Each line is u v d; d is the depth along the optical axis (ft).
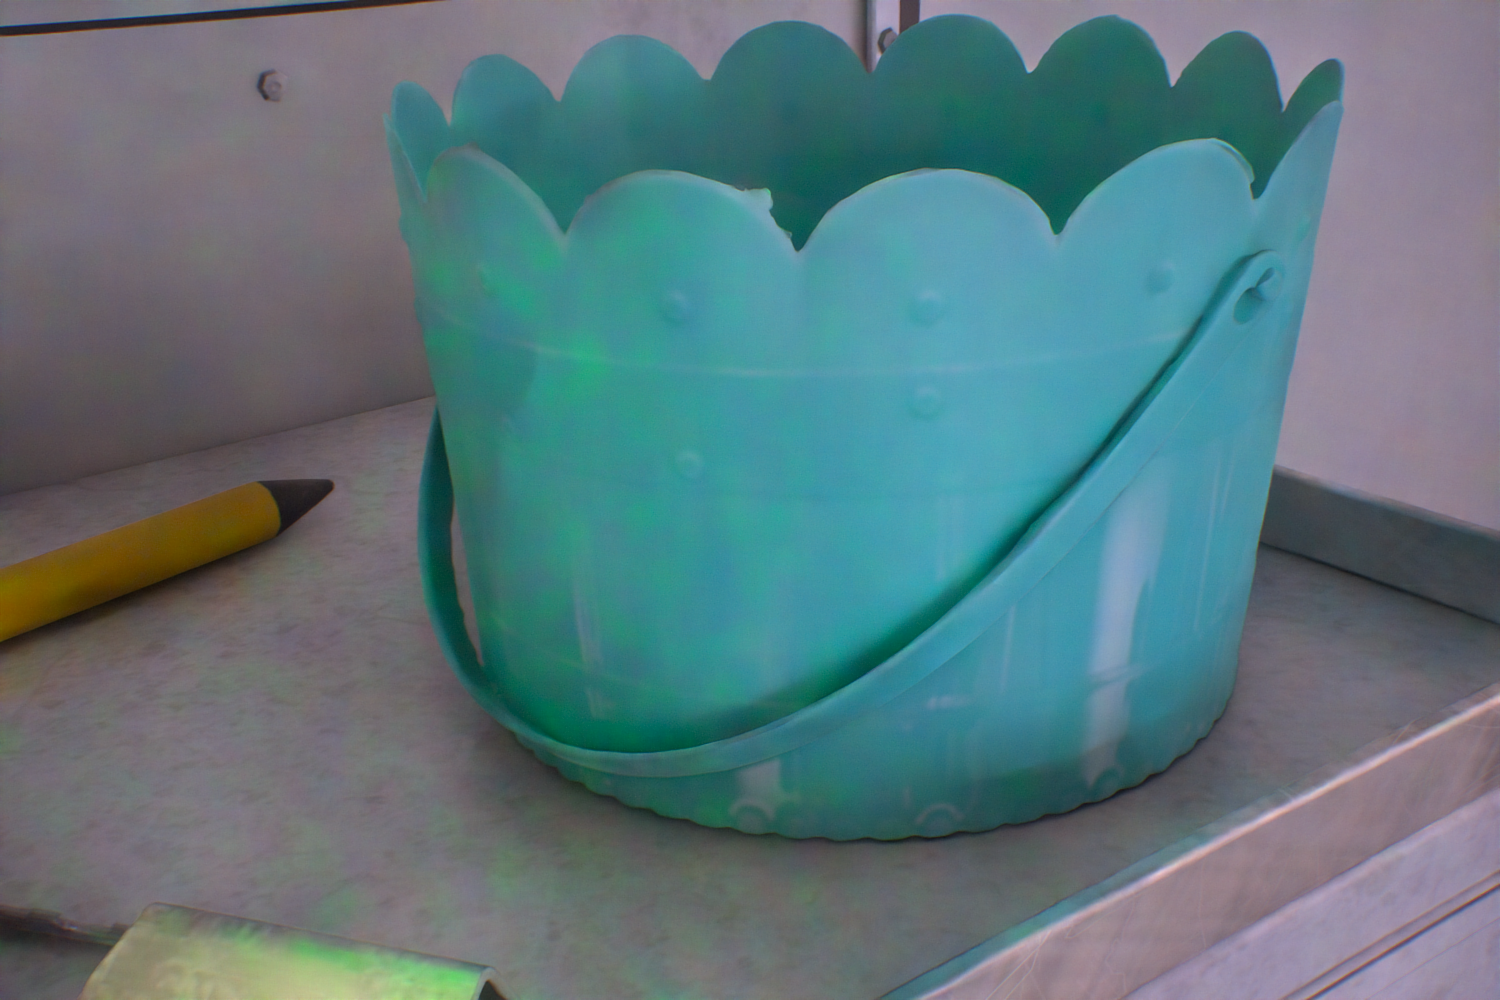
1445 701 1.236
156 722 1.272
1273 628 1.346
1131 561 1.048
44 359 1.708
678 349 0.964
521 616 1.141
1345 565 1.431
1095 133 1.405
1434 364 3.736
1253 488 1.124
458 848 1.103
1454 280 3.691
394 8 1.820
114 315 1.735
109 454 1.769
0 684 1.338
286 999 0.890
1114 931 0.925
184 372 1.790
